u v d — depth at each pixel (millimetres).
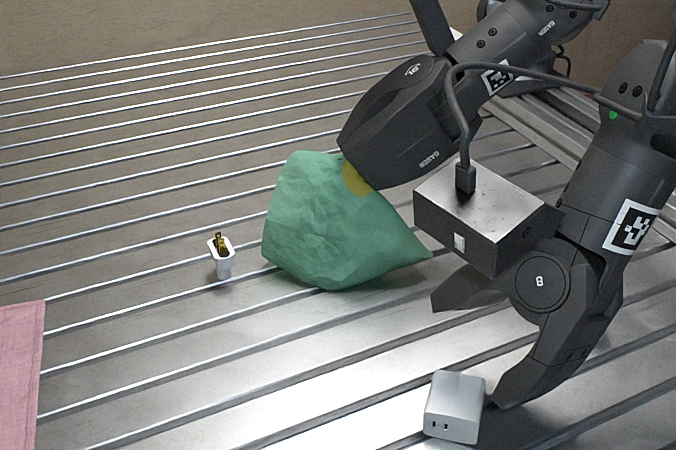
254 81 1107
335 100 1053
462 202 391
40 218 792
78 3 1666
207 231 784
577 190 467
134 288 694
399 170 644
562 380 518
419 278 712
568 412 573
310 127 980
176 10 1787
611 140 453
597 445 546
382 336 643
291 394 586
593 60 2626
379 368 611
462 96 619
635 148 441
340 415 580
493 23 614
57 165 888
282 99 1054
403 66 640
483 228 376
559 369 484
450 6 2179
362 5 2032
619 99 450
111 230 774
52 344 629
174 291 691
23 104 1031
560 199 483
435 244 760
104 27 1726
